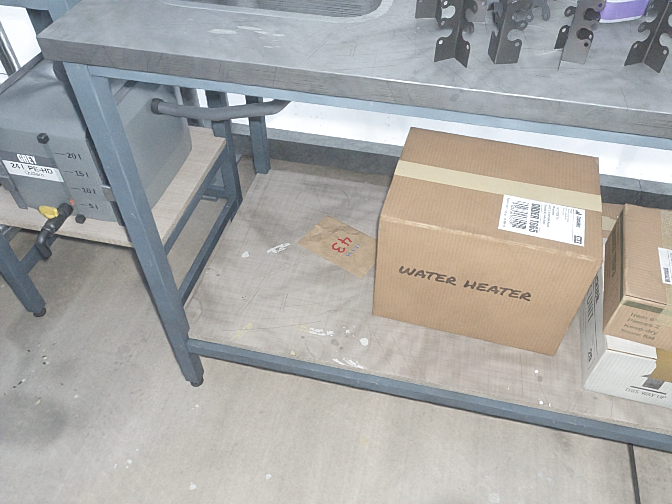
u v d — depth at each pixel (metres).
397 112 0.692
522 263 1.028
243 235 1.441
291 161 1.963
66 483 1.216
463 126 1.787
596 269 0.989
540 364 1.183
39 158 1.140
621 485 1.217
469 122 0.679
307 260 1.383
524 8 0.619
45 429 1.301
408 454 1.262
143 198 0.951
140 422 1.313
